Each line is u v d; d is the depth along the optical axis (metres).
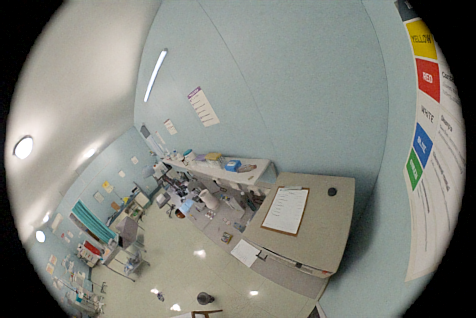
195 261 1.651
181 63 0.701
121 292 1.057
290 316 0.557
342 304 0.163
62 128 0.537
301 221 0.422
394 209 0.167
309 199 0.483
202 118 0.988
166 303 0.978
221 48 0.498
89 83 0.555
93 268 1.701
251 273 1.226
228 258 1.537
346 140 0.437
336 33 0.209
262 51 0.418
